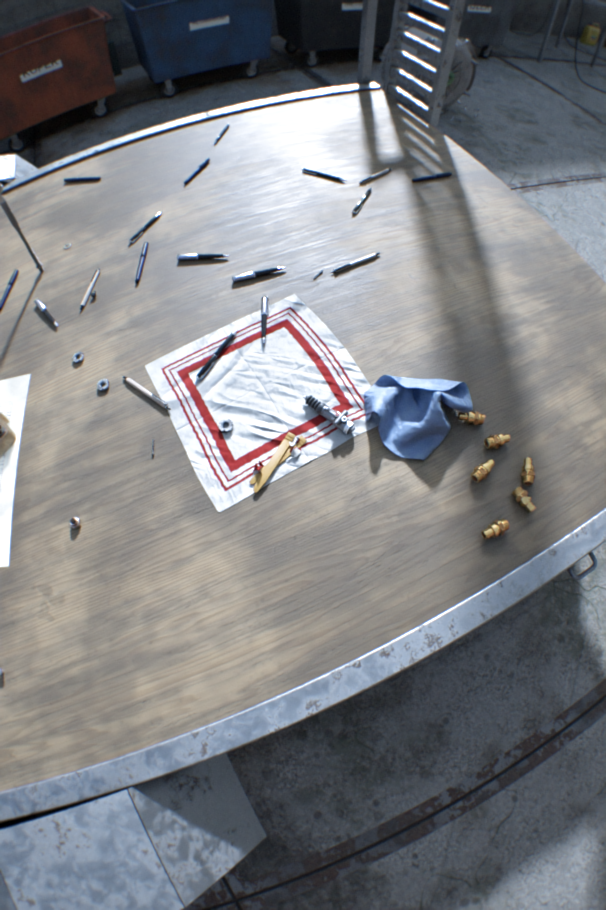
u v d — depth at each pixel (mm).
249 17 2121
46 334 915
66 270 1003
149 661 645
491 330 922
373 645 662
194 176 1164
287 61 2748
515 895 825
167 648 655
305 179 1150
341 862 891
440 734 1035
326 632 671
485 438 796
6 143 2348
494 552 723
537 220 1107
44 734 584
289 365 873
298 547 727
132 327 917
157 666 642
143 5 2125
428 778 986
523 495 739
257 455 793
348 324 919
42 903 402
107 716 605
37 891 410
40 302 942
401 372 871
